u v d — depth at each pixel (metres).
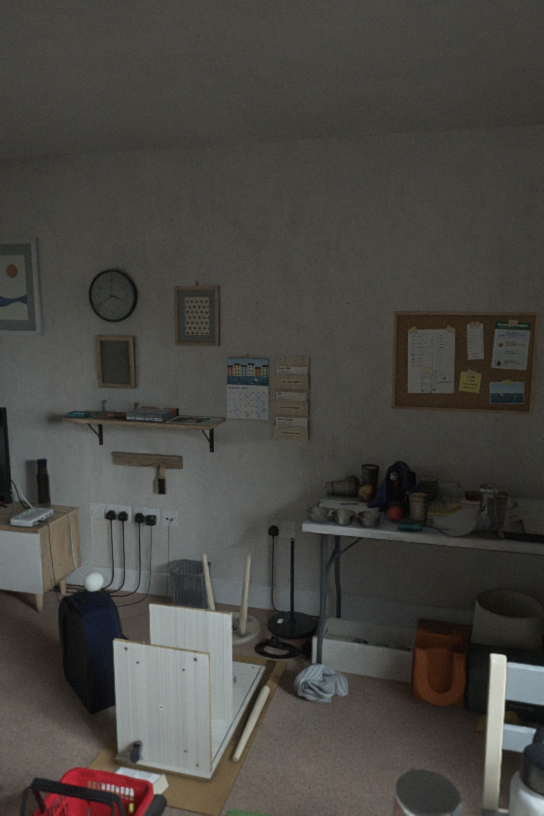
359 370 3.128
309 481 3.287
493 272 2.899
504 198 2.839
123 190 3.298
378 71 2.109
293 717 2.564
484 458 3.040
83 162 3.331
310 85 2.248
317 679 2.636
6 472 3.449
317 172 3.031
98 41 1.862
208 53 1.952
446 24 1.747
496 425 3.002
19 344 3.605
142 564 3.625
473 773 2.266
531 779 0.903
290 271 3.139
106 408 3.526
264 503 3.371
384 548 3.239
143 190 3.270
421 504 2.580
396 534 2.562
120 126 2.789
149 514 3.551
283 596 3.412
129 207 3.304
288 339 3.196
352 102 2.445
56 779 2.239
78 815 2.003
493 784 1.520
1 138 3.006
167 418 3.258
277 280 3.163
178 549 3.549
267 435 3.306
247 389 3.287
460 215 2.897
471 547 2.493
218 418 3.312
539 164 2.782
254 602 3.462
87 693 2.581
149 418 3.222
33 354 3.592
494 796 1.524
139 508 3.562
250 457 3.350
